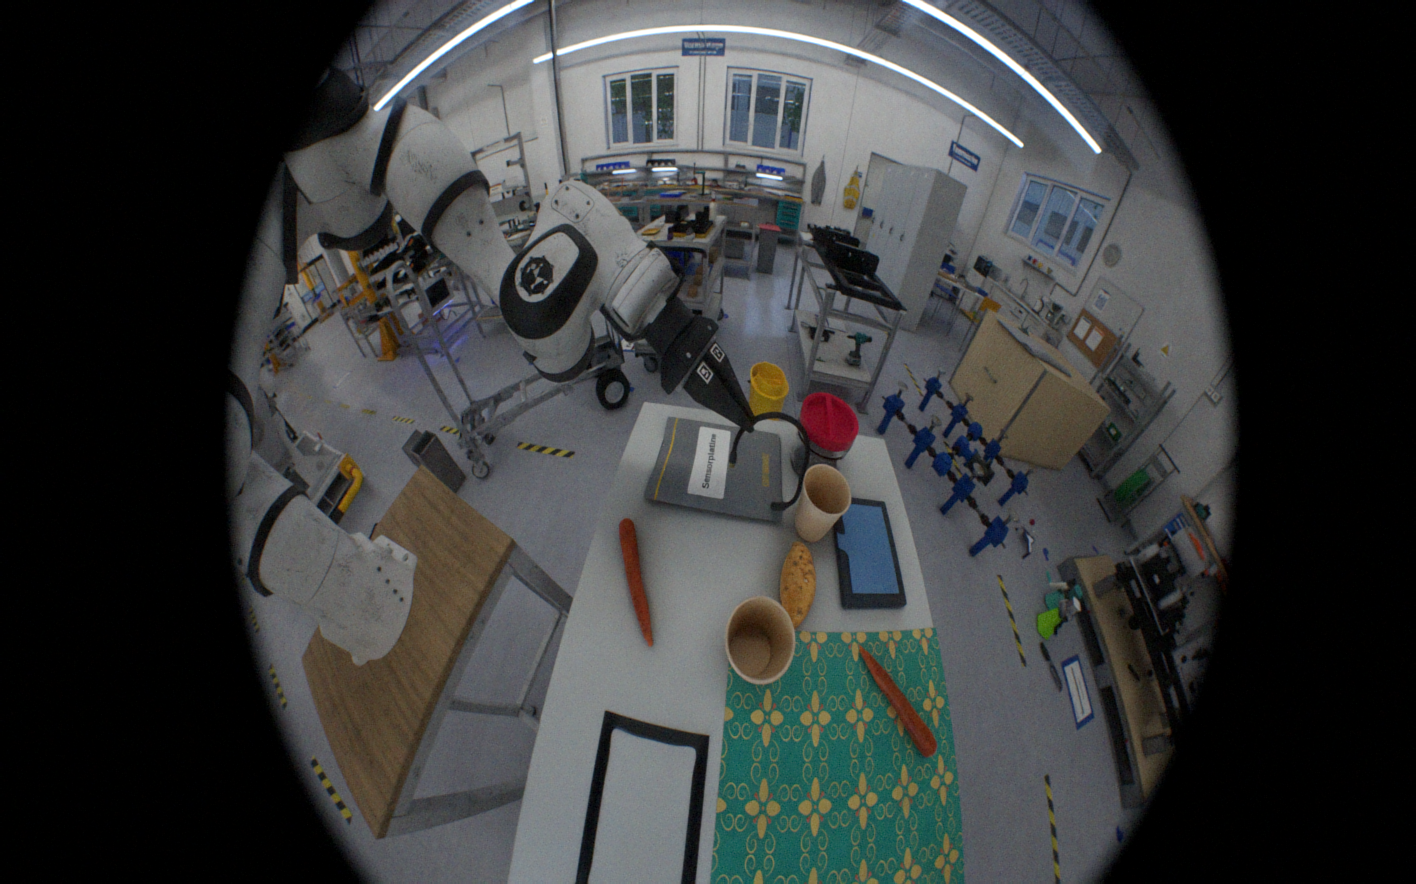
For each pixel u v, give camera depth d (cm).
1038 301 289.4
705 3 265.1
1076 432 161.9
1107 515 159.5
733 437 53.4
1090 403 138.8
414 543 29.6
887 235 326.8
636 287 21.6
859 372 205.1
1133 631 73.2
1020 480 142.4
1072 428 160.5
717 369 33.1
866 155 414.6
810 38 238.6
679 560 39.4
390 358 221.6
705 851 18.5
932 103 313.8
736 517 44.6
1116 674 62.5
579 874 14.7
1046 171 234.9
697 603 35.9
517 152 420.2
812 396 47.3
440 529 32.3
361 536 20.5
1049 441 176.5
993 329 193.9
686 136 433.0
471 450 130.7
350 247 13.8
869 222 703.1
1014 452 193.4
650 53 324.3
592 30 281.3
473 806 21.9
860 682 30.3
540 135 379.1
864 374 204.4
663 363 29.9
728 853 18.5
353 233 13.1
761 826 20.4
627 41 305.0
